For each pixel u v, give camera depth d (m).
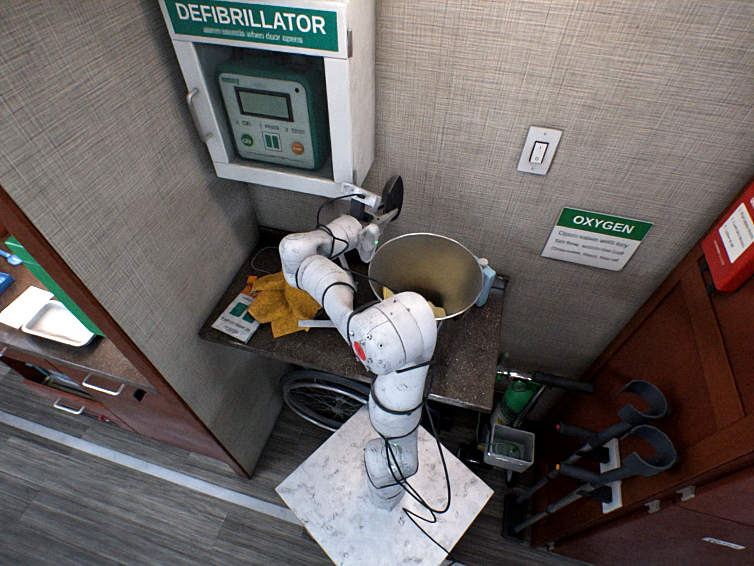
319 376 1.565
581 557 1.496
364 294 1.265
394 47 0.844
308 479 1.090
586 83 0.797
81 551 1.641
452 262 1.050
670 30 0.696
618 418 1.194
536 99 0.846
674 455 0.834
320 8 0.655
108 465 1.860
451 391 1.062
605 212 1.000
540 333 1.424
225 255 1.228
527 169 0.963
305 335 1.167
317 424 1.919
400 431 0.673
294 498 1.060
